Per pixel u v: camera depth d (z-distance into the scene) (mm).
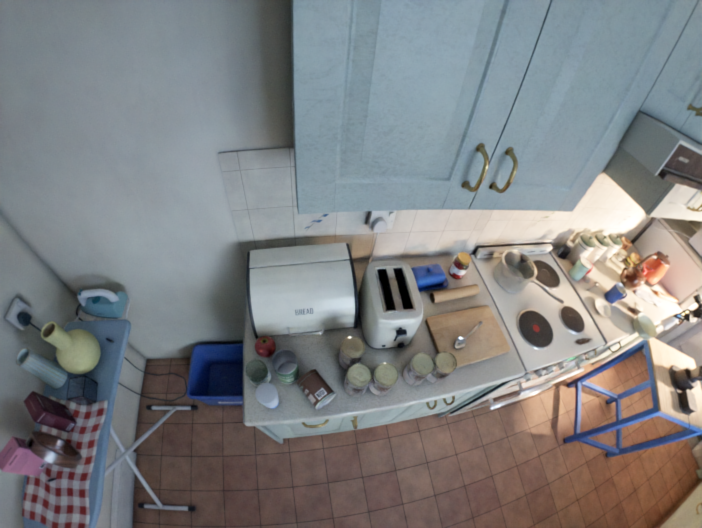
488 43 349
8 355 646
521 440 1520
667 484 1175
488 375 906
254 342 933
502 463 1432
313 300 909
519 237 1252
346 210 585
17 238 732
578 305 1139
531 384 1315
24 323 706
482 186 582
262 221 952
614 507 1157
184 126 650
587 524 1120
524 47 346
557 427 1562
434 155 507
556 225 1222
